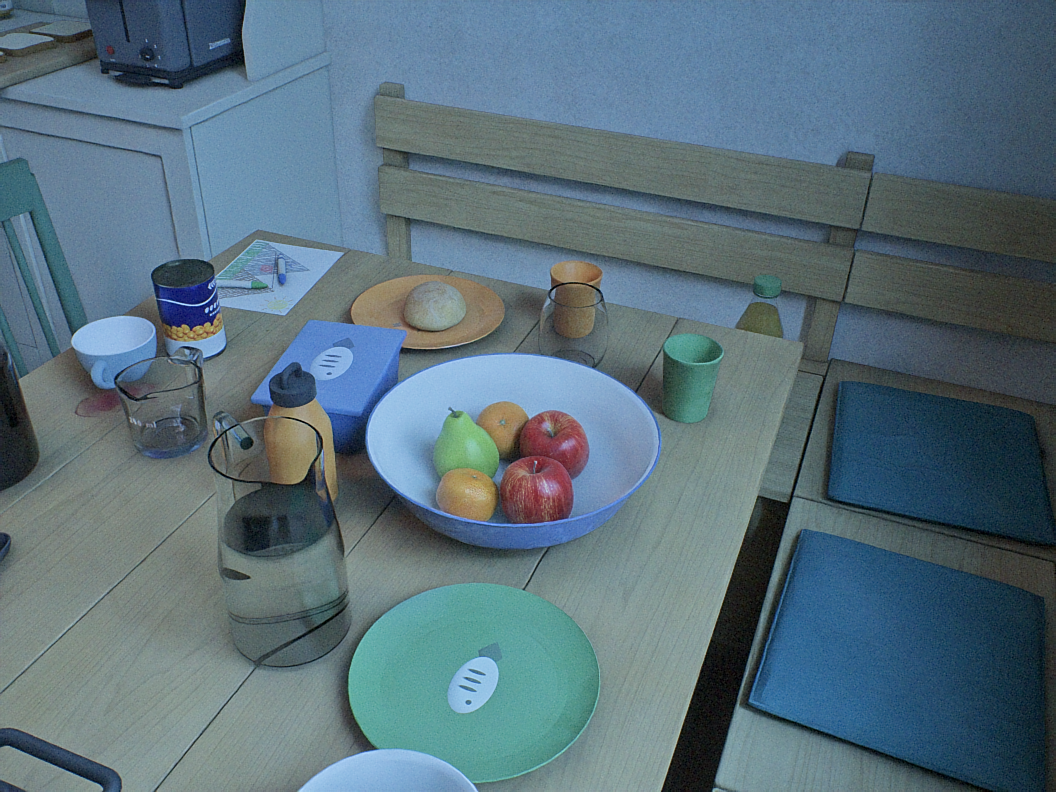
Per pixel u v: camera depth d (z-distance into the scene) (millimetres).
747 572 1681
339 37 1917
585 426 1097
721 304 1903
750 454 1114
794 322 1865
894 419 1625
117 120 1648
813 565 1331
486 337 1317
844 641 1216
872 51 1574
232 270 1460
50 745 641
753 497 1052
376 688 812
